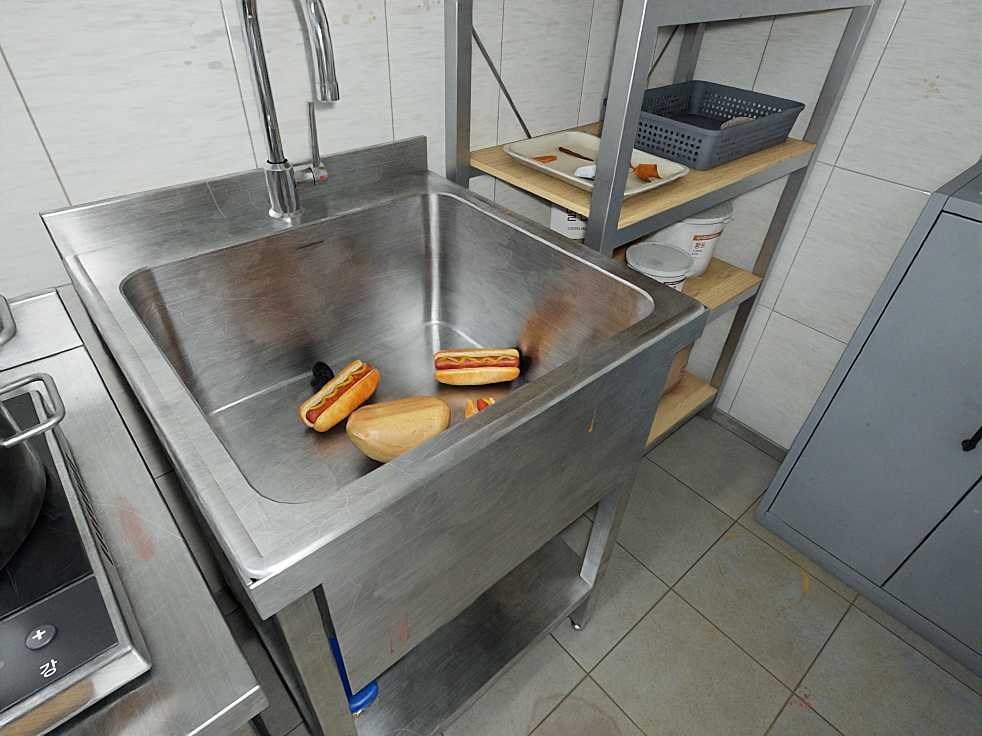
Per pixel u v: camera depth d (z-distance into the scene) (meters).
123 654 0.414
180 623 0.494
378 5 0.854
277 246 0.831
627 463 0.809
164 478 1.023
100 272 0.709
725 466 1.631
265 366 0.913
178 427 0.502
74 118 0.682
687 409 1.625
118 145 0.725
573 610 1.088
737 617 1.272
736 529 1.460
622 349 0.621
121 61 0.684
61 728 0.428
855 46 1.123
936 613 1.195
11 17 0.604
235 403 0.906
